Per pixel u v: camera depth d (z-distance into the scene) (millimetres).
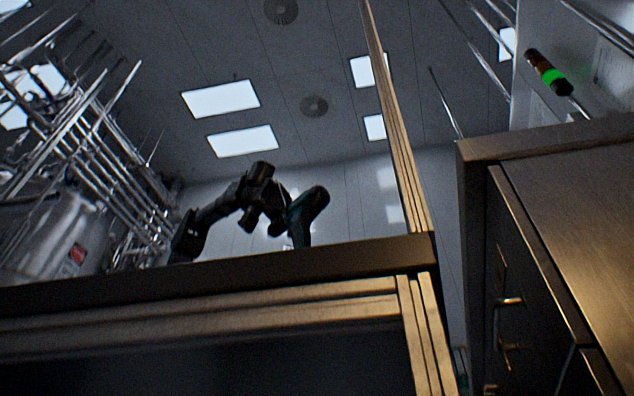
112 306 418
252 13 4707
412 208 417
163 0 4621
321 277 377
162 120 5796
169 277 419
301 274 383
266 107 5610
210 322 376
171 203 5773
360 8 859
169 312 397
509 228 446
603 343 317
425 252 369
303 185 6018
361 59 5074
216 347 487
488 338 761
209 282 402
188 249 1075
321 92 5422
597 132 477
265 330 363
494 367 763
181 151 6197
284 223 838
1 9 4715
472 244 608
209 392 597
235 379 559
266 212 911
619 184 425
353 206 5467
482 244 608
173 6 4666
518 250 429
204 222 1097
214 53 5063
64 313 426
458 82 5287
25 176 3401
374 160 6077
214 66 5188
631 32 1097
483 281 678
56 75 5308
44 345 401
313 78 5283
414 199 421
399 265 365
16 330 430
